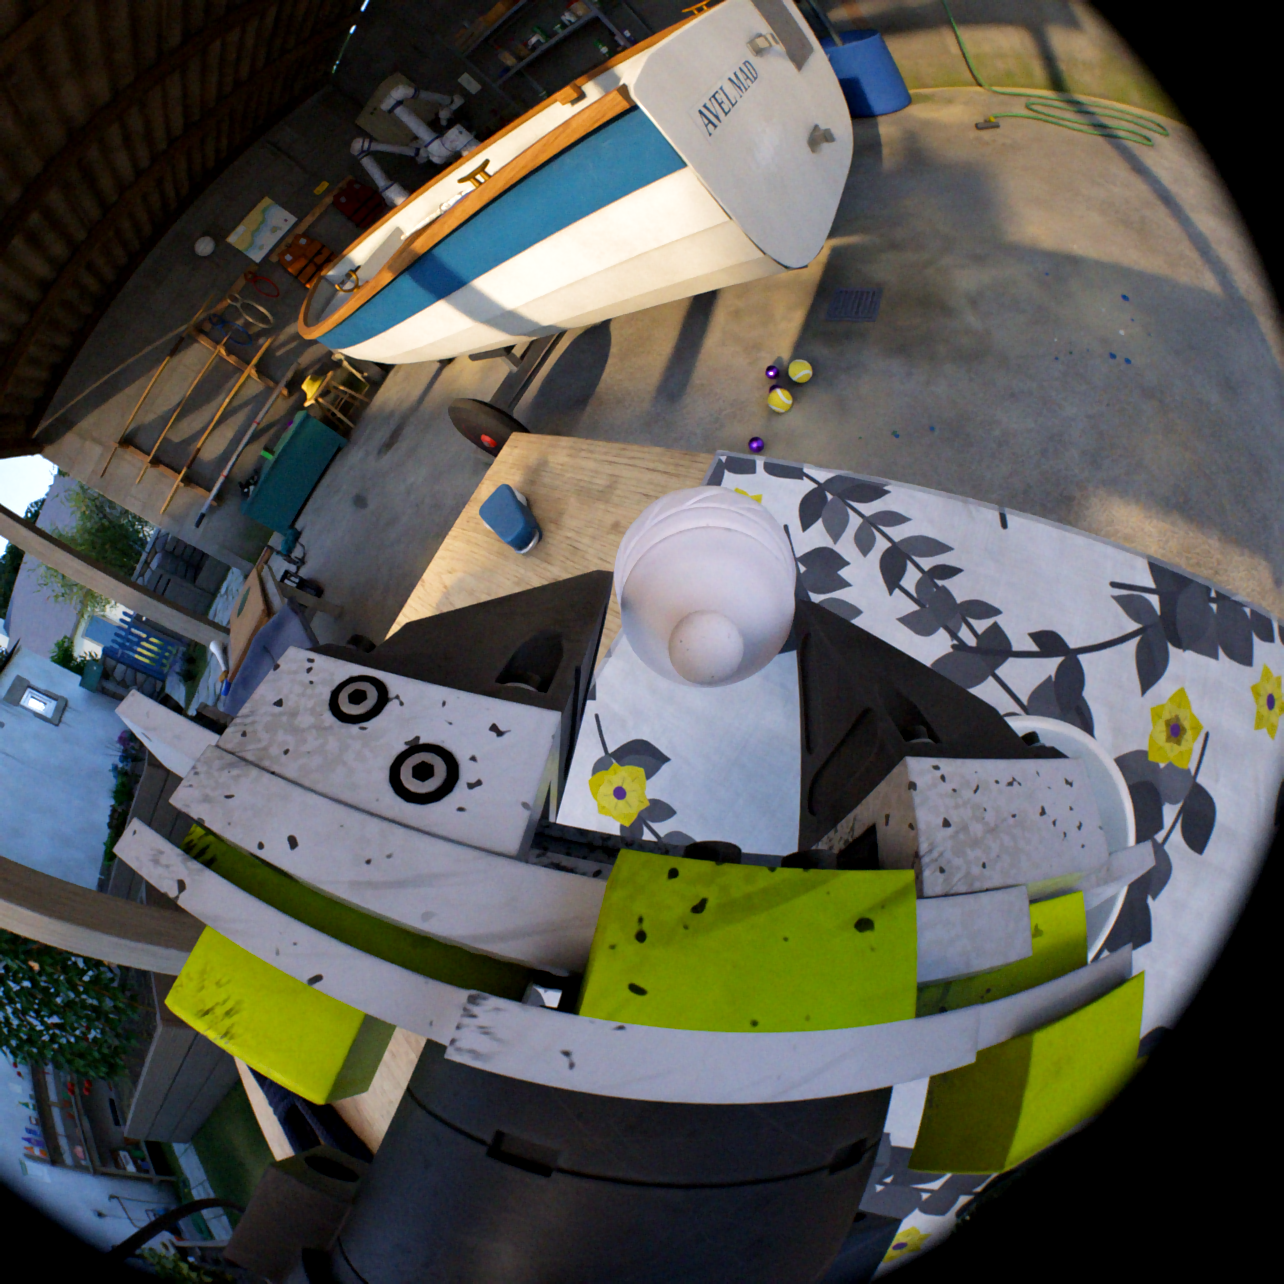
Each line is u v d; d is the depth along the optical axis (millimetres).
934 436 834
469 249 832
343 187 3783
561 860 53
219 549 4239
